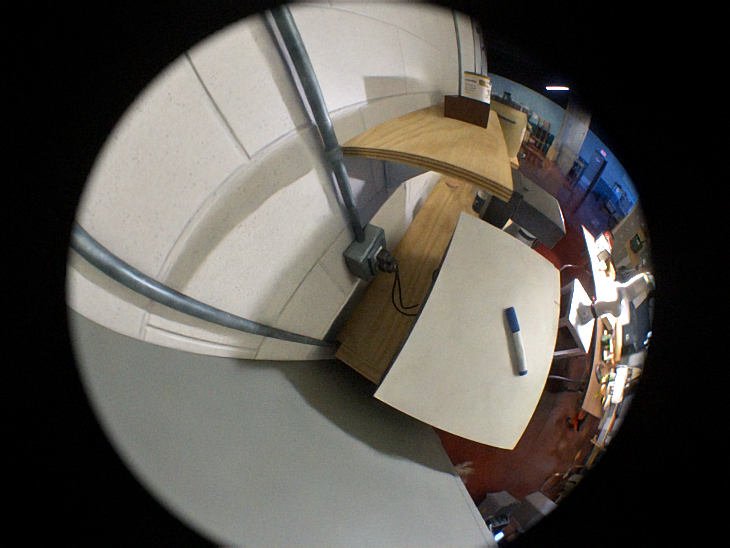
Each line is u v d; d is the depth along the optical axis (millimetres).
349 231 333
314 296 339
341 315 513
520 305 239
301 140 141
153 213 54
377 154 171
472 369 224
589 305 358
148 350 66
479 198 569
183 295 101
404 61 114
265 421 132
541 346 195
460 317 262
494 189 120
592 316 325
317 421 195
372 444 197
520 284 253
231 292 169
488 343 233
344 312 522
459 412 200
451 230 633
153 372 57
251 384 179
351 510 57
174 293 89
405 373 248
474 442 830
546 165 2001
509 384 192
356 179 263
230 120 66
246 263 173
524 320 226
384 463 154
